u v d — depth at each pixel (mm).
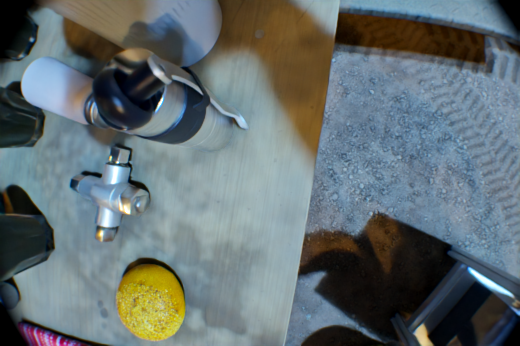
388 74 957
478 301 688
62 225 275
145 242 253
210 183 240
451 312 763
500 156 876
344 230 987
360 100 977
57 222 276
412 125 942
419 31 932
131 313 216
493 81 879
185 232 245
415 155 939
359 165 978
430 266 925
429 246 927
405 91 946
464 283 768
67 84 219
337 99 993
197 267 242
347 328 981
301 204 224
